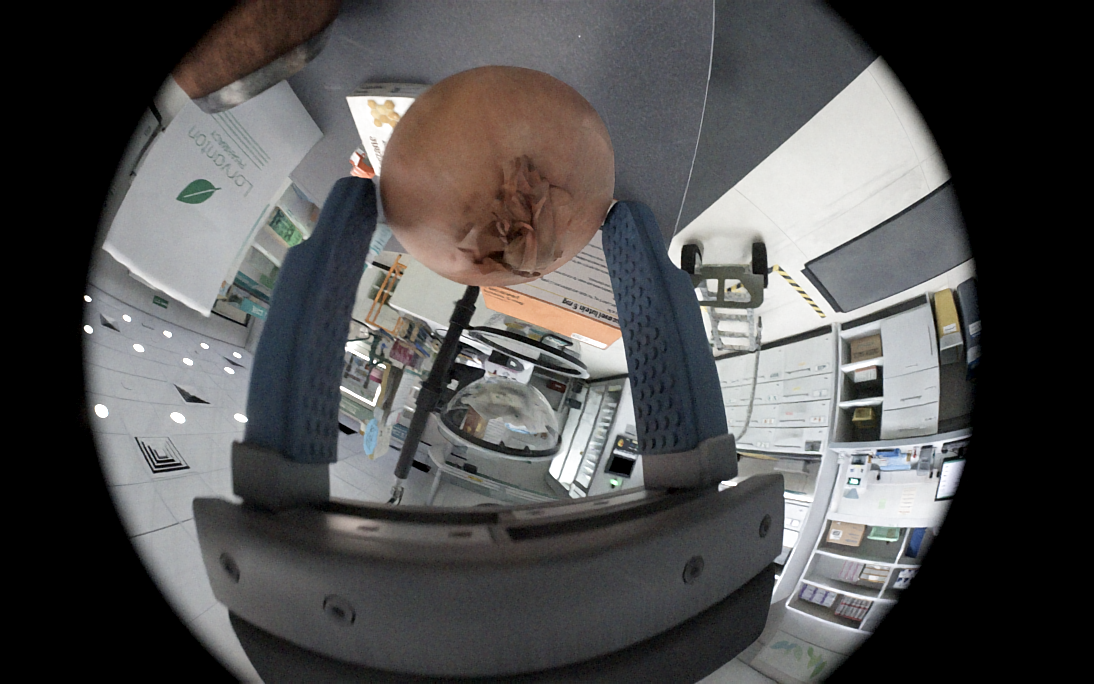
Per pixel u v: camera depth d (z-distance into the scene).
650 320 0.069
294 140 0.190
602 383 5.580
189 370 2.107
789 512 1.127
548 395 6.893
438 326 1.093
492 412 0.643
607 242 0.090
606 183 0.070
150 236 0.063
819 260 1.006
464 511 0.060
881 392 0.973
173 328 2.483
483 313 1.081
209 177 0.109
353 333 3.974
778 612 1.039
